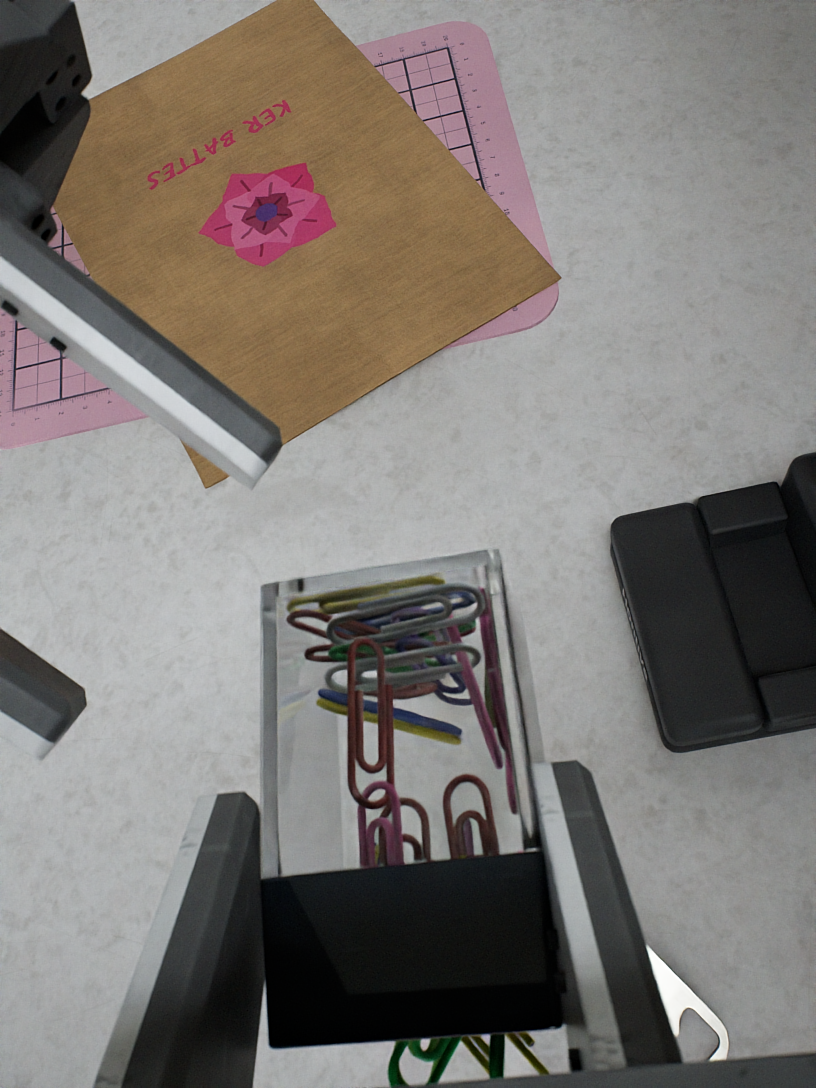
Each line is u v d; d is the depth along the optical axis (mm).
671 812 344
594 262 452
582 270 451
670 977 315
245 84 541
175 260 493
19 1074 344
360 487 422
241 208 501
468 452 420
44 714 137
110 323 138
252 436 144
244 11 574
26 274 134
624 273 446
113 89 559
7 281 134
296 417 441
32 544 439
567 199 471
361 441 432
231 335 466
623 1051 94
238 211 500
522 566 393
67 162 169
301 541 416
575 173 477
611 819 346
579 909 113
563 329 439
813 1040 308
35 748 136
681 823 342
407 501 415
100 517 439
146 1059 99
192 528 428
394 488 419
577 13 524
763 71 484
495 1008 126
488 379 434
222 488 434
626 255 450
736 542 365
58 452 459
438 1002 127
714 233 447
